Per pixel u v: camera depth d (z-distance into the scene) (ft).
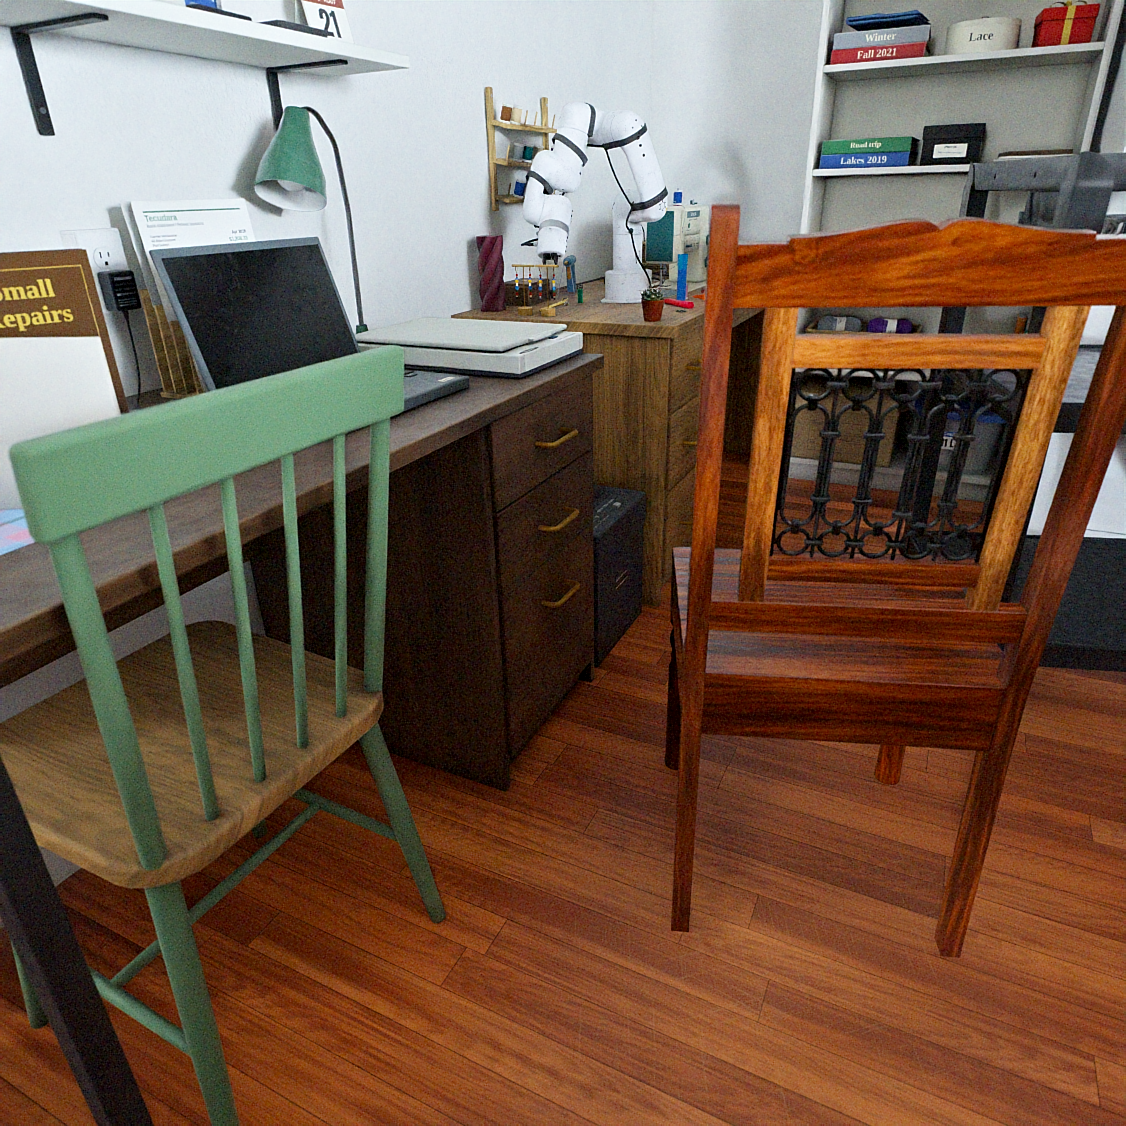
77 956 2.329
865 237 2.361
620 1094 3.181
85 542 2.348
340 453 2.591
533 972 3.688
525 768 4.996
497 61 6.621
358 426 2.596
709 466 2.788
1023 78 8.007
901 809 4.593
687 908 3.802
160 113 4.030
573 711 5.532
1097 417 2.532
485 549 4.108
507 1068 3.286
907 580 2.957
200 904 3.384
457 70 6.158
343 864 4.311
